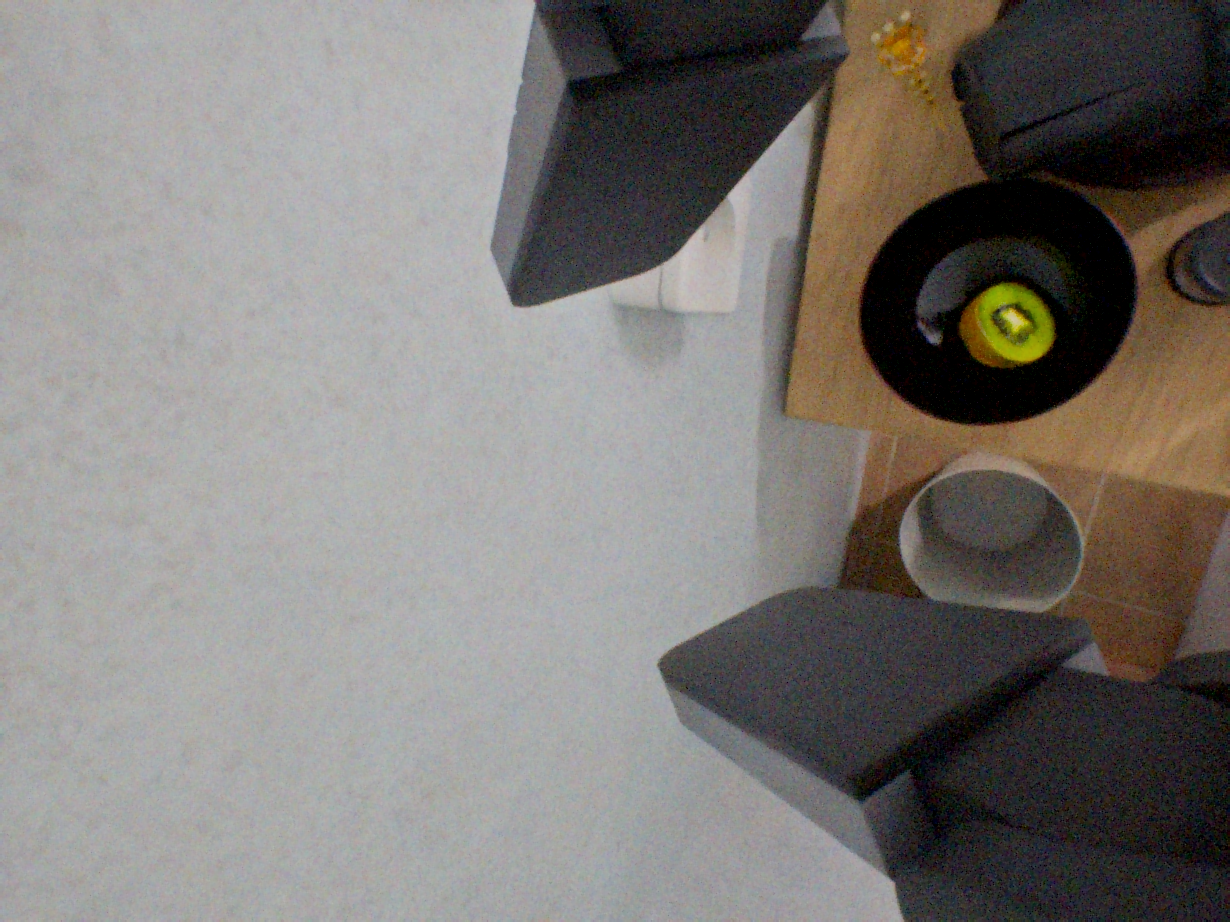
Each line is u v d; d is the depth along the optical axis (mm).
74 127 114
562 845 367
